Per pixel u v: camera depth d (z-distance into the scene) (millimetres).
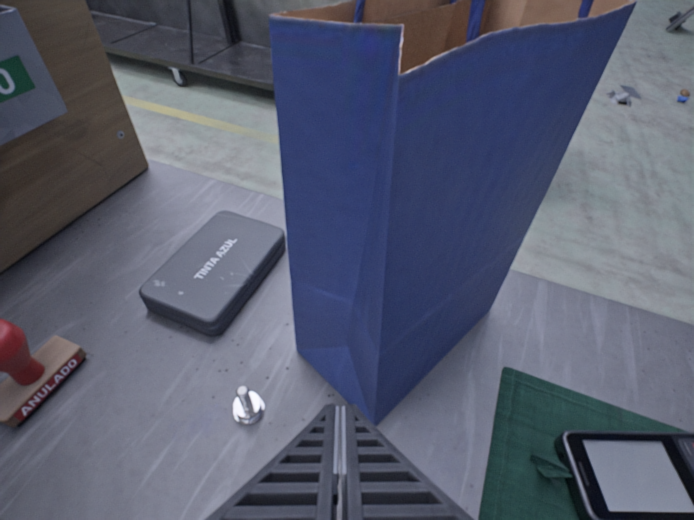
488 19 210
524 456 242
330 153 159
